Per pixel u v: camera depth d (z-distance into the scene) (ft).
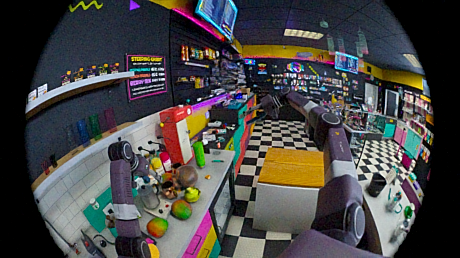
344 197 0.494
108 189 1.860
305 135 12.143
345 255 0.166
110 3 0.902
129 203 0.889
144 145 3.122
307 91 14.770
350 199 0.476
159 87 3.495
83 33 0.746
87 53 1.103
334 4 2.727
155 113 3.482
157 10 2.473
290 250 0.294
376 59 6.697
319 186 2.814
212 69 6.740
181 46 3.994
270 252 3.172
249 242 3.722
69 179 0.950
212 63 6.924
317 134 1.256
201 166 3.306
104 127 1.939
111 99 2.047
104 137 1.628
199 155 3.176
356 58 9.343
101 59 1.516
